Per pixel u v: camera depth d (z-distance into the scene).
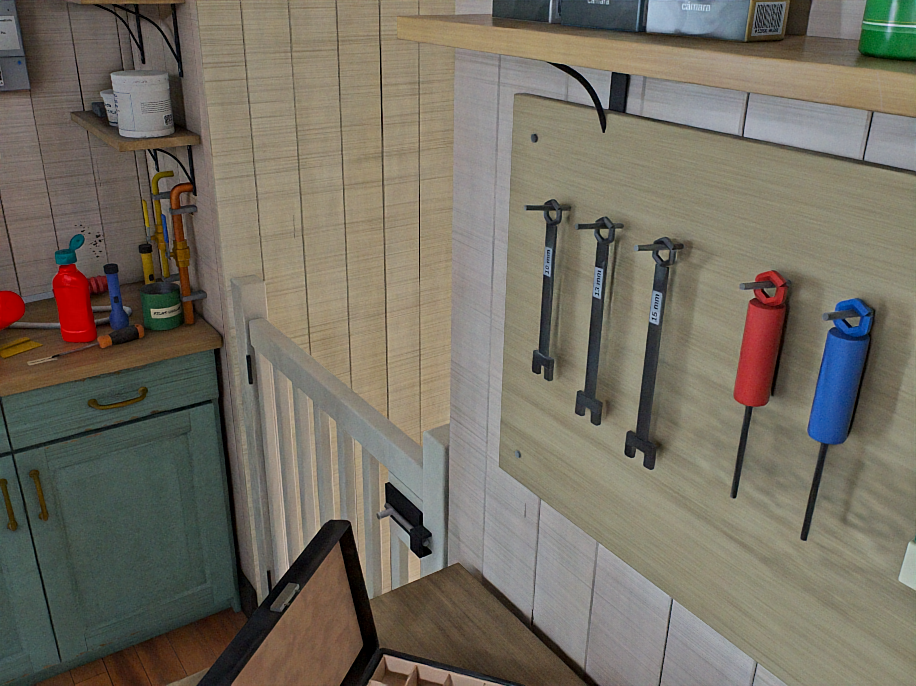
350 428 1.540
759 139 0.685
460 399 1.166
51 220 2.148
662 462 0.835
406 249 2.156
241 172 1.843
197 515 2.164
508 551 1.149
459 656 1.062
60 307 1.920
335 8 1.834
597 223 0.791
